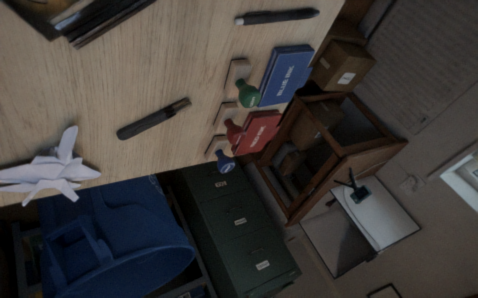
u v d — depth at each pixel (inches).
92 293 61.45
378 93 75.00
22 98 13.84
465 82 60.56
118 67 14.66
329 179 66.92
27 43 12.25
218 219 80.46
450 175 71.39
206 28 15.24
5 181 16.51
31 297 69.68
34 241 74.84
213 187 86.46
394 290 84.70
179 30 14.63
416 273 79.19
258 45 17.76
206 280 80.22
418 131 69.07
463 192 68.66
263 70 19.64
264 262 76.85
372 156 67.91
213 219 79.98
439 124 68.07
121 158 19.84
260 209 86.84
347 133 88.08
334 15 18.90
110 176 20.77
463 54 60.17
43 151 16.55
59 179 17.71
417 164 73.41
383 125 78.55
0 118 14.14
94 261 45.53
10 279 76.42
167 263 66.28
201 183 86.02
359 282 95.09
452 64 61.85
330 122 76.31
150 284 65.59
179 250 64.73
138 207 52.23
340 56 62.39
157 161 21.91
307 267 108.72
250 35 16.90
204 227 79.74
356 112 84.38
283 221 98.22
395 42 69.79
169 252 66.63
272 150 87.74
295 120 80.03
